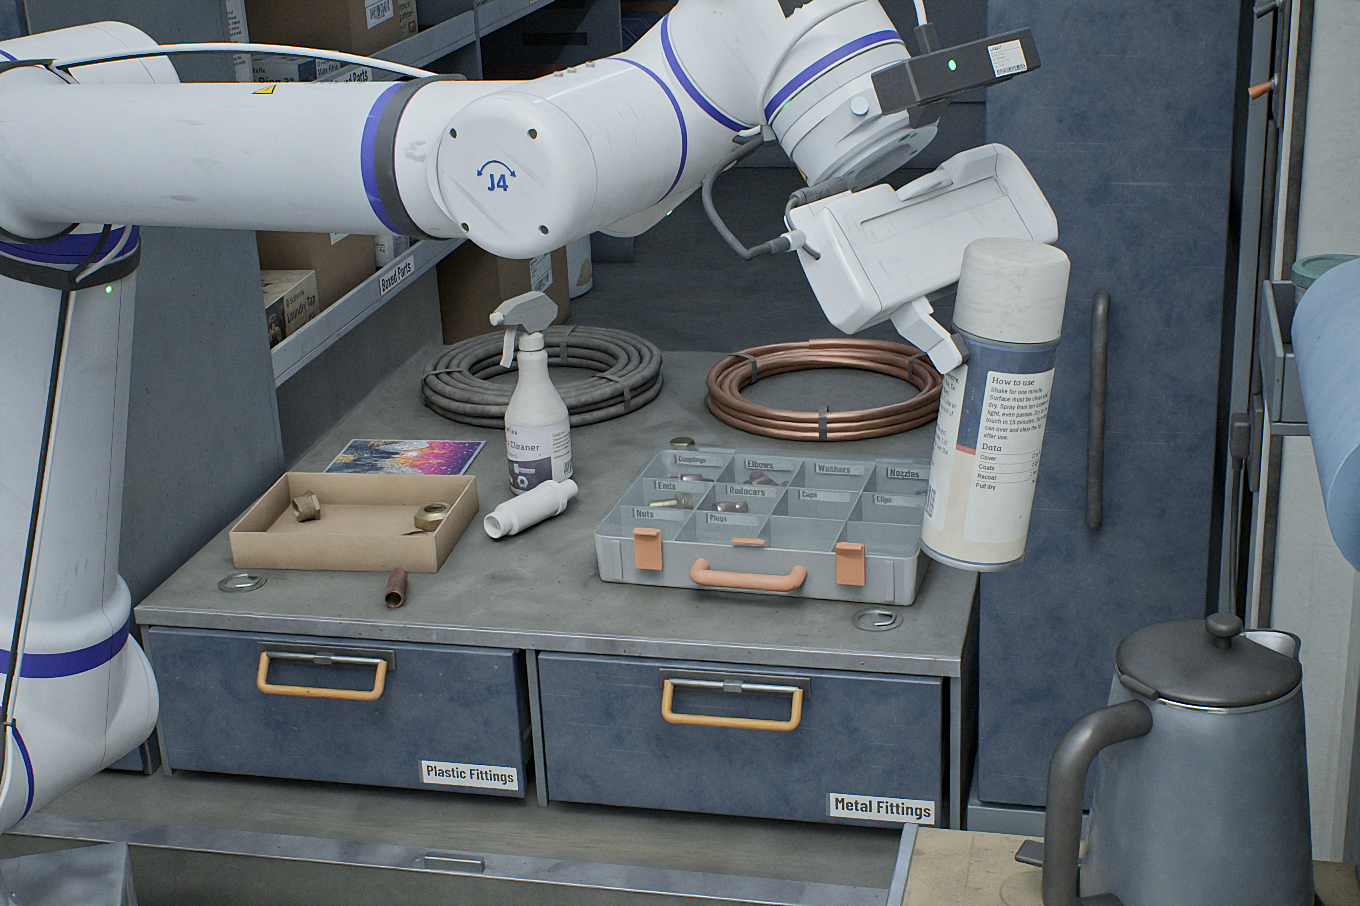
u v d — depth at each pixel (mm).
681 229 4981
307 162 1218
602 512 2589
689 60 1222
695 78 1223
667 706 2199
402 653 2291
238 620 2342
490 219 1150
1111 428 2012
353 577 2425
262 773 2401
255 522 2531
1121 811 1273
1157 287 1948
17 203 1373
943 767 2270
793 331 4114
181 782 2444
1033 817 2199
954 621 2233
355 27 3116
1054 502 2055
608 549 2353
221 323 2600
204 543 2578
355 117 1203
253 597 2382
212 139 1256
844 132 1171
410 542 2415
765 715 2210
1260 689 1223
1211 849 1242
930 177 1183
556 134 1116
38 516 1688
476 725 2304
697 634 2231
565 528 2543
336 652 2308
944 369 1168
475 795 2382
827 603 2293
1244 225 1909
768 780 2240
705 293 4416
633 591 2349
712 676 2204
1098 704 2128
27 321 1598
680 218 5091
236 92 1270
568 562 2439
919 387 2983
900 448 2763
